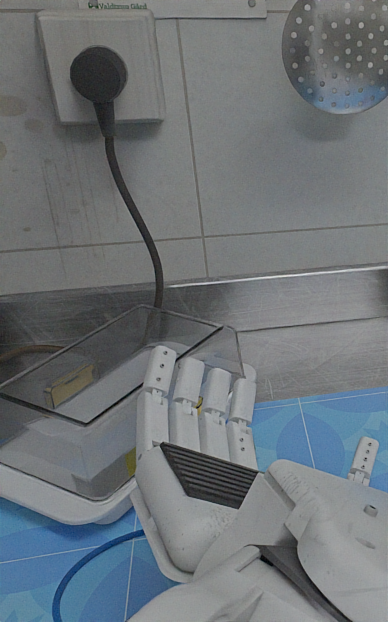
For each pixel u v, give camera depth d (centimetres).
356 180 65.8
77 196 60.0
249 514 26.6
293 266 68.4
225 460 36.6
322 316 70.0
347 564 19.8
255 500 26.6
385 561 20.6
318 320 70.1
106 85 49.3
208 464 34.5
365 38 53.1
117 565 41.8
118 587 40.3
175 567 28.8
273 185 64.0
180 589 16.1
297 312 69.1
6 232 59.8
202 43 56.8
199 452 35.6
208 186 62.5
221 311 66.8
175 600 15.5
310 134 62.6
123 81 50.0
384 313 71.8
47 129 56.8
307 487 24.5
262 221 65.4
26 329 62.7
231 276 66.2
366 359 64.3
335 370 62.5
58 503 43.0
